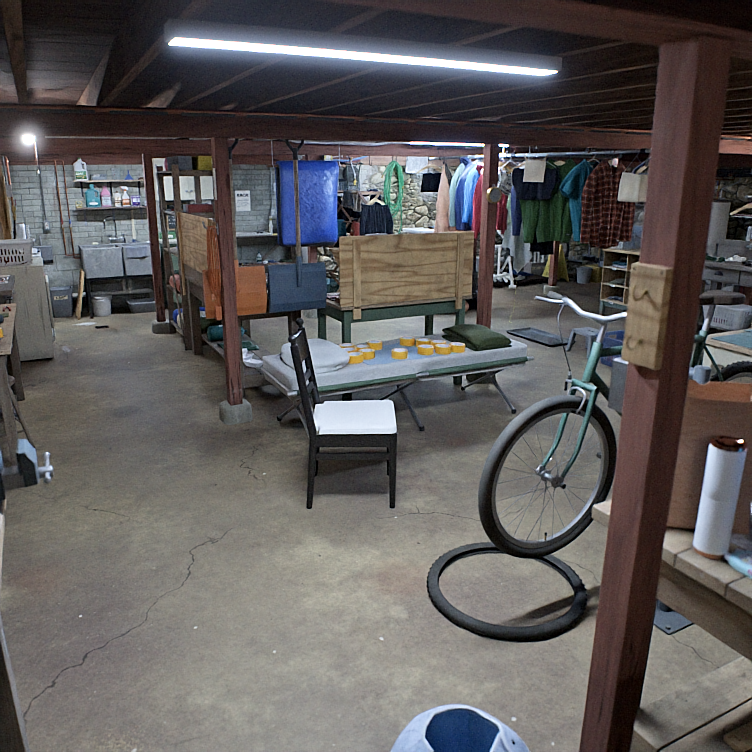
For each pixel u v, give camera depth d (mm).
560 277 11137
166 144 6920
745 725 1831
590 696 1617
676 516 1676
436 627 2565
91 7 2246
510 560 3016
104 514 3420
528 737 2048
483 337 4768
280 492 3670
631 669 1537
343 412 3537
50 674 2302
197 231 5384
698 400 1570
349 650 2439
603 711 1581
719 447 1478
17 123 3653
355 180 9658
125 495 3627
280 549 3107
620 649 1504
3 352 3668
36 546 3115
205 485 3750
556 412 2419
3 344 3793
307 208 7456
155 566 2964
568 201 6520
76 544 3136
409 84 2975
